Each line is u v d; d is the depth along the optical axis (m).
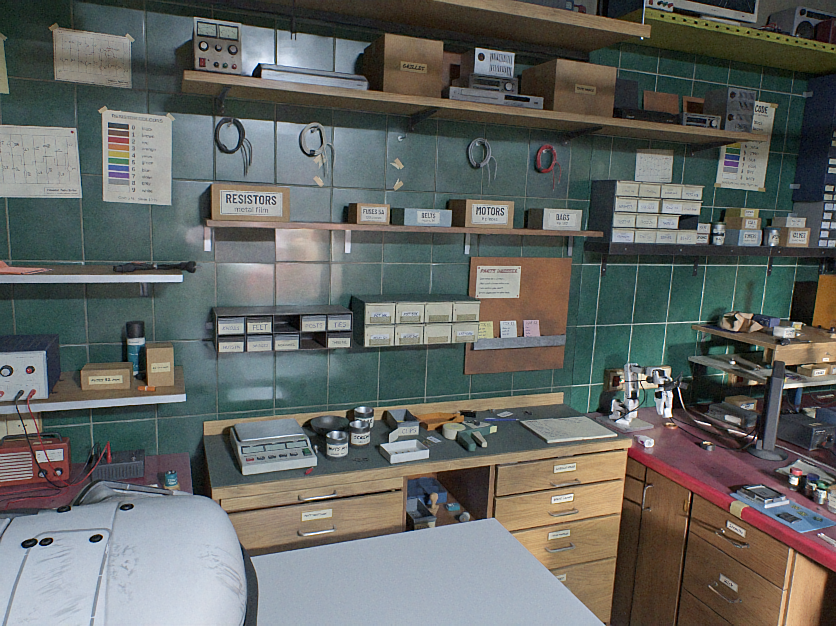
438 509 2.344
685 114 2.451
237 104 2.086
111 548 0.184
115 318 2.062
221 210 1.967
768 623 1.930
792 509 1.965
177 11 1.975
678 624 2.276
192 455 2.230
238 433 2.053
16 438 1.982
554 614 1.378
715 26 2.375
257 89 1.910
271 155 2.153
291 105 2.151
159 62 1.981
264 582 1.449
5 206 1.897
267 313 2.086
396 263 2.390
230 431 2.138
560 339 2.667
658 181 2.764
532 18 2.029
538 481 2.227
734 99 2.527
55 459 1.934
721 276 2.999
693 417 2.842
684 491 2.231
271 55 2.099
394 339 2.259
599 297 2.758
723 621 2.089
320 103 2.128
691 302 2.958
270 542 1.895
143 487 0.470
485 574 1.518
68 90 1.905
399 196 2.346
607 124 2.286
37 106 1.883
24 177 1.899
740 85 2.843
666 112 2.447
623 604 2.552
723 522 2.079
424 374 2.512
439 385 2.546
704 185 2.866
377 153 2.288
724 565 2.079
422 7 2.031
